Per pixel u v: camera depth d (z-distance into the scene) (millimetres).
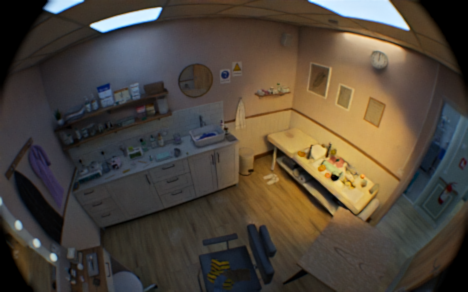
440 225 1654
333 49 1939
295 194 2776
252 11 1401
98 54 1364
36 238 668
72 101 1462
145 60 1702
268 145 3452
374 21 728
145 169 1938
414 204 2179
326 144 2695
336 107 2298
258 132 3144
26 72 710
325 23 1500
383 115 1647
